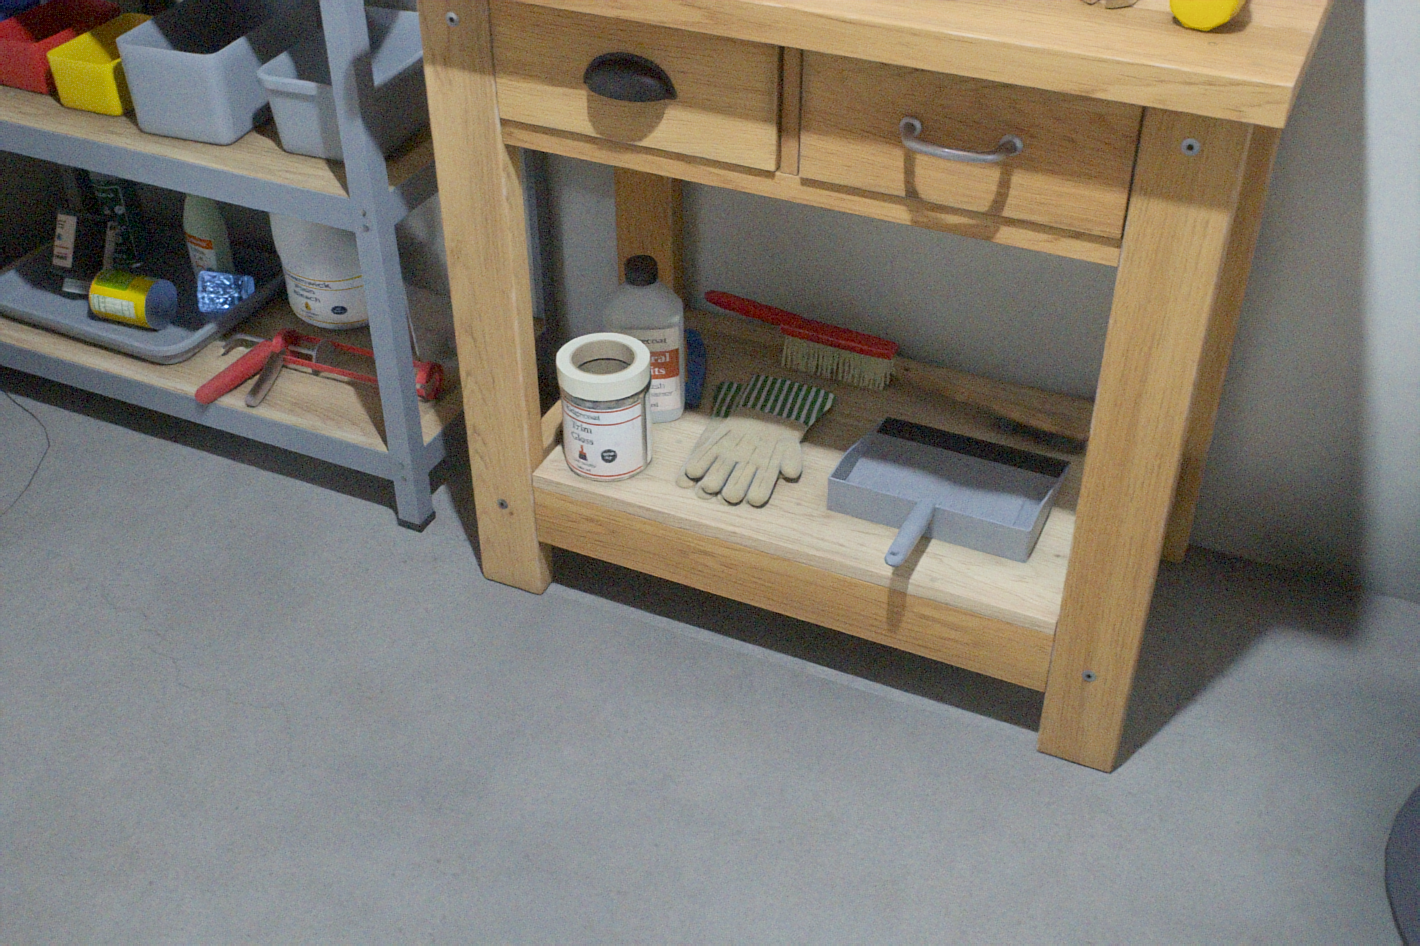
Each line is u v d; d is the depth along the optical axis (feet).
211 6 7.004
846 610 6.024
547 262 7.587
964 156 4.599
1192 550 6.973
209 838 5.685
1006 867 5.558
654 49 5.015
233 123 6.544
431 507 7.138
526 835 5.687
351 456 7.036
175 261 8.323
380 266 6.300
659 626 6.589
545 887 5.499
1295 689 6.267
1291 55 4.242
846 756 5.990
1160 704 6.204
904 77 4.701
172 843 5.667
